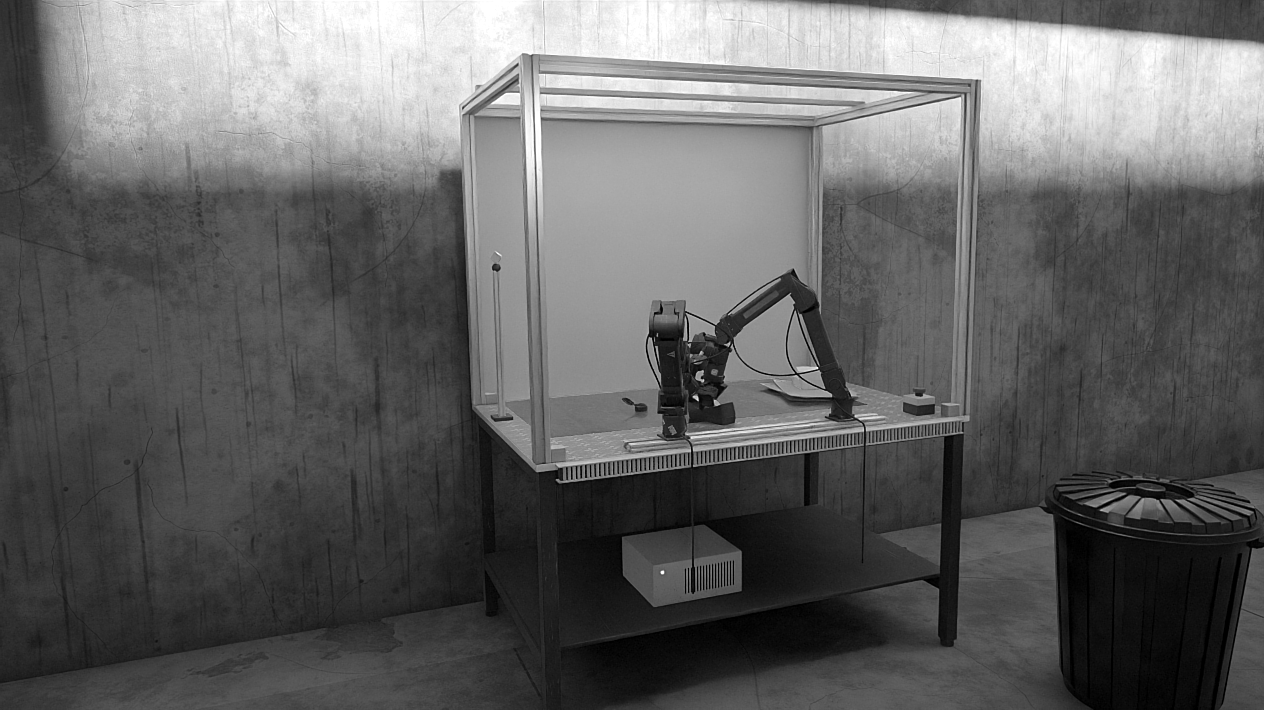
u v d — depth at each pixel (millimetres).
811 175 3323
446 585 3103
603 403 2930
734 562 2625
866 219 3565
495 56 2945
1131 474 2522
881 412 2715
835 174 3486
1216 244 4336
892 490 3781
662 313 2208
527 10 2965
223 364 2752
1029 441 4038
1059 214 3939
